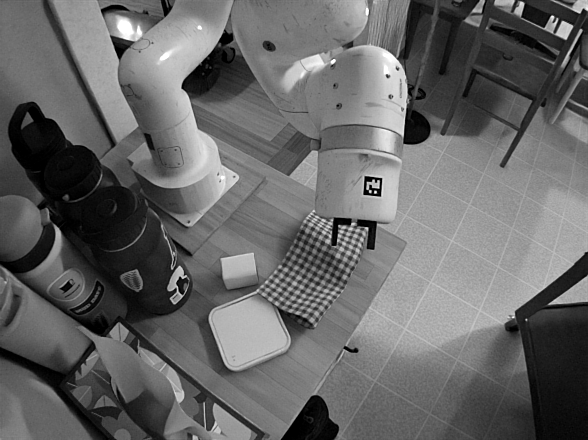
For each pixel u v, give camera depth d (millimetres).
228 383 496
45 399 356
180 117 493
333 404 1251
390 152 316
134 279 435
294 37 286
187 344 525
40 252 348
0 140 585
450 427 1188
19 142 405
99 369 420
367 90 311
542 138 1920
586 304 1199
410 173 1780
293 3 262
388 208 328
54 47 589
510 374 1273
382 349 1351
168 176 573
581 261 898
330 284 569
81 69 649
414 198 1704
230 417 394
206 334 533
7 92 553
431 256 1547
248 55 326
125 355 370
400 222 1637
